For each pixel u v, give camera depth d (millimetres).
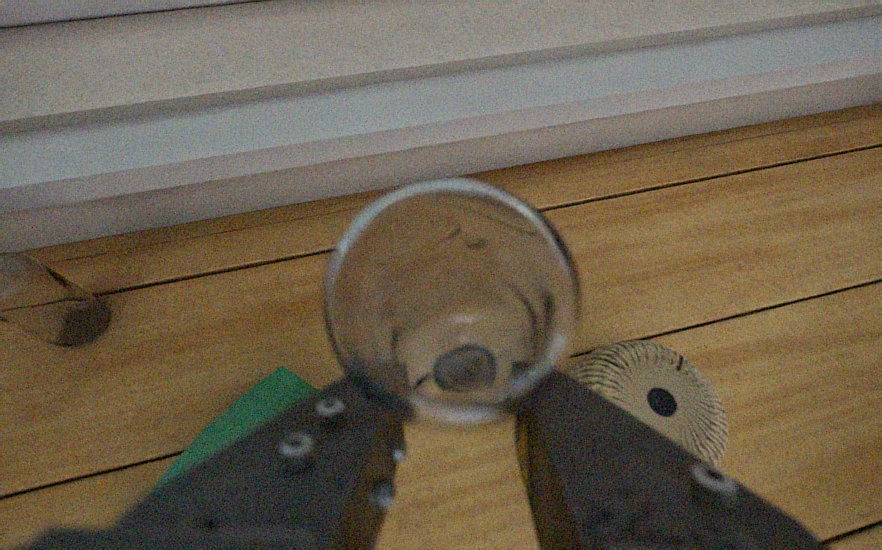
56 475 230
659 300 295
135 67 272
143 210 318
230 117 256
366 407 91
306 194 346
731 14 315
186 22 307
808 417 249
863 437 242
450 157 351
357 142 256
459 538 213
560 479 65
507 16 313
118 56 280
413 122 257
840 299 296
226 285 302
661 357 194
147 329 282
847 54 303
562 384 104
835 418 248
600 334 280
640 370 189
